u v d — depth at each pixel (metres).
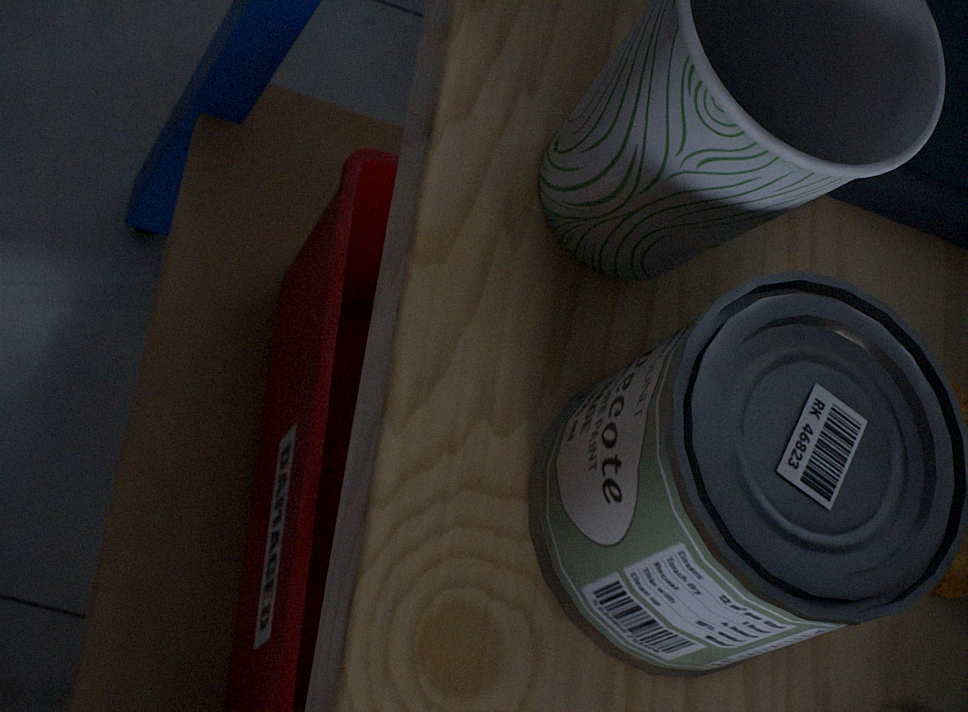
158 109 1.435
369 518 0.465
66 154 1.390
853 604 0.424
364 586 0.458
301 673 1.105
